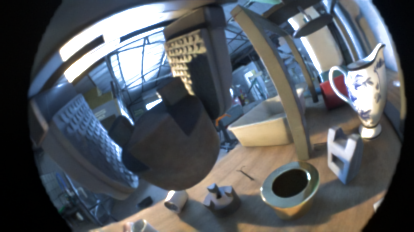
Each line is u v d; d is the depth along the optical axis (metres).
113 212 1.019
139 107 6.815
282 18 0.210
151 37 3.025
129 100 6.069
